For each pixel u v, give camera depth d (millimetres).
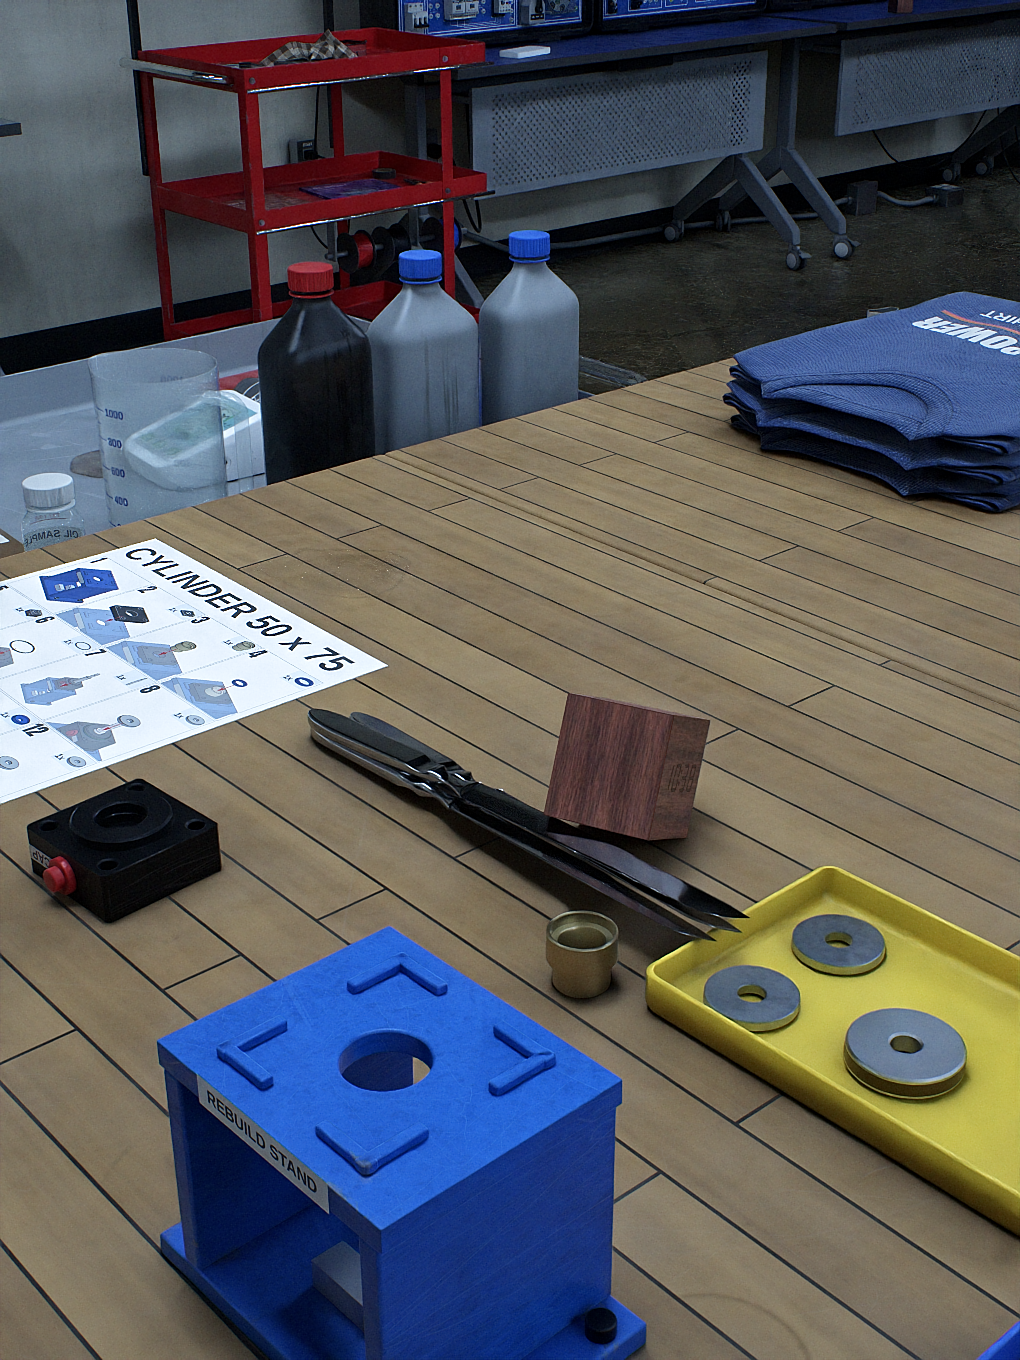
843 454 1421
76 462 1740
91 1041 763
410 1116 559
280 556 1253
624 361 4874
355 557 1251
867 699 1048
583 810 869
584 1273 601
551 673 1082
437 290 1593
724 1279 638
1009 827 917
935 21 6248
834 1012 773
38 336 4815
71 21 4587
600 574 1220
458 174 4551
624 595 1188
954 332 1548
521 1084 573
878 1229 660
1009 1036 757
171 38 4784
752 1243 654
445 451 1453
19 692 1063
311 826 922
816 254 6004
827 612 1161
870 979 795
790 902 835
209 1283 625
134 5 4184
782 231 5790
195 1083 581
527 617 1157
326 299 1507
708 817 928
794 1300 629
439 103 5433
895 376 1434
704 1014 749
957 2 6071
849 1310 625
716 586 1202
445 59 4252
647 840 908
